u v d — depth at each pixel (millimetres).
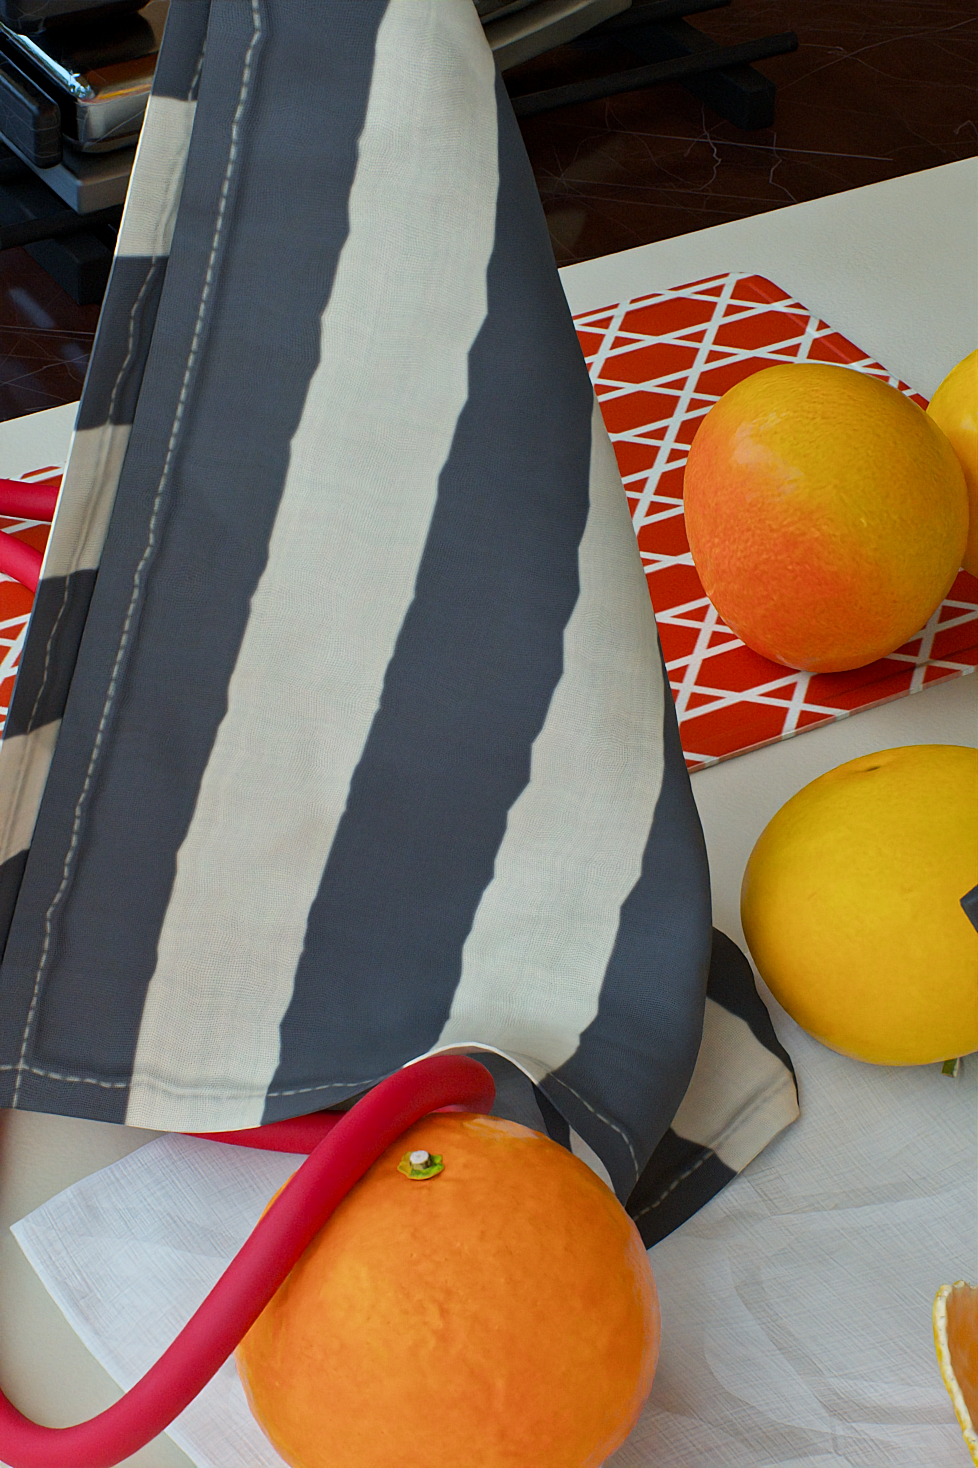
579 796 601
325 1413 529
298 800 597
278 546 571
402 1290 525
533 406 569
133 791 591
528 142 971
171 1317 595
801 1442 578
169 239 545
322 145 538
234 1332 528
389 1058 604
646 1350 542
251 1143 625
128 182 893
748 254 899
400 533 572
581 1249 534
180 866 600
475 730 591
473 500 571
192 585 573
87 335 883
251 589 575
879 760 640
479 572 577
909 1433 580
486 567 577
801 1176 628
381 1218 532
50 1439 549
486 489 571
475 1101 570
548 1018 611
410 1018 613
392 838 603
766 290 881
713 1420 582
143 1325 594
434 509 570
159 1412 532
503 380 564
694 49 991
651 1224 617
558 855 607
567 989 615
